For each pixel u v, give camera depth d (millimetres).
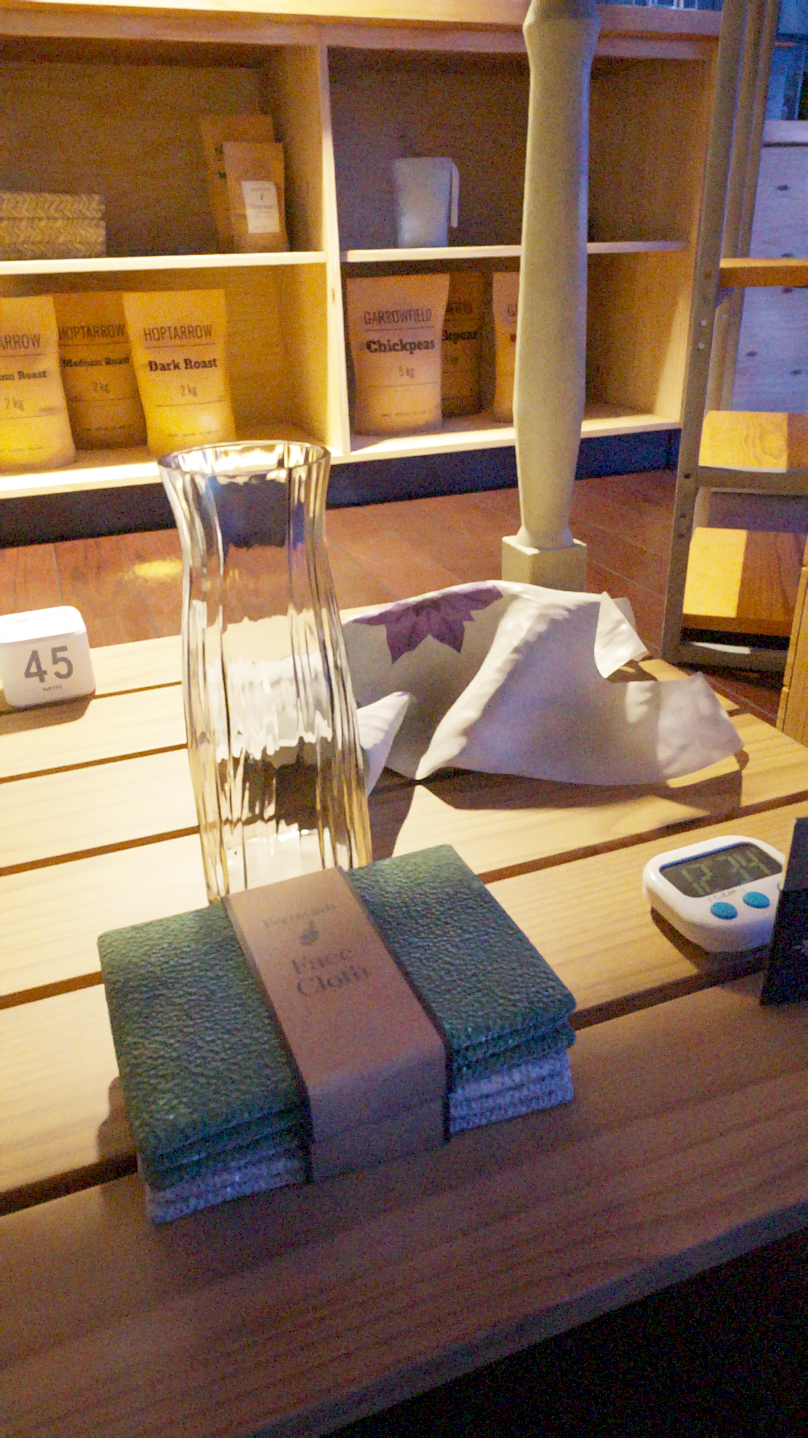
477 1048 312
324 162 1763
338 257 1840
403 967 333
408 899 370
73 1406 254
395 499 2132
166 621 1463
